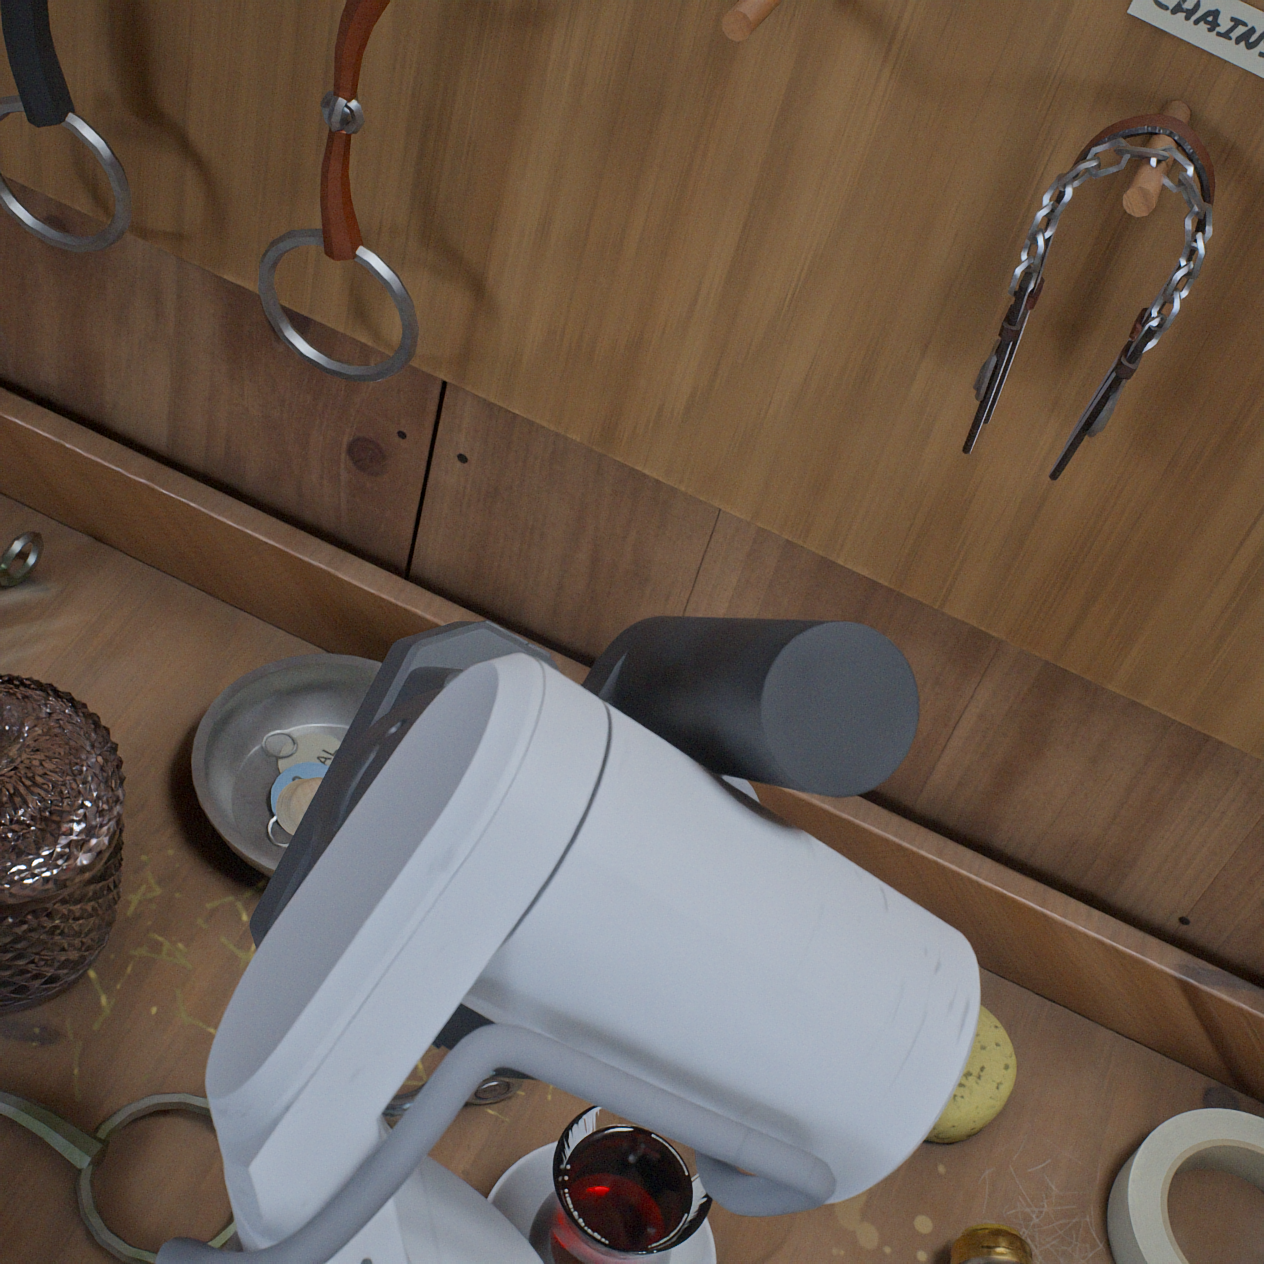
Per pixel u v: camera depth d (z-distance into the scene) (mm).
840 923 415
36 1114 864
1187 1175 978
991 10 703
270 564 1036
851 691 410
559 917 390
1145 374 774
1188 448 788
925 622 929
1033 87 715
